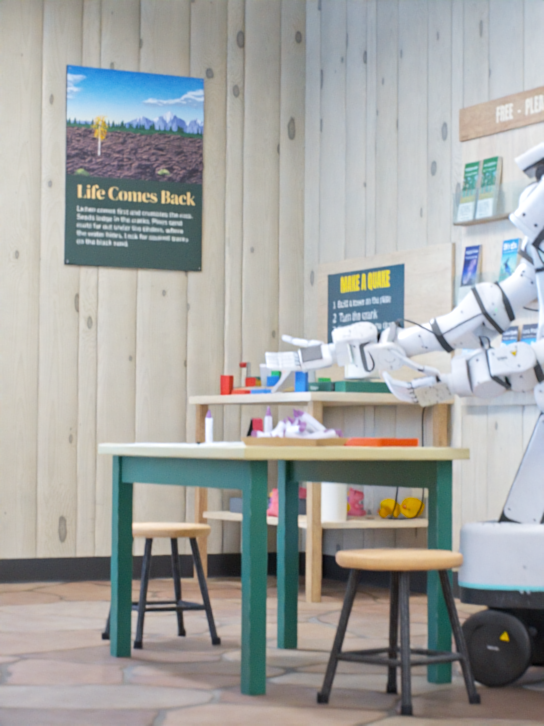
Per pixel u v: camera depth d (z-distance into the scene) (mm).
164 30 7731
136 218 7633
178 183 7722
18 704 4075
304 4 8030
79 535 7491
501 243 6610
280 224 7943
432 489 4502
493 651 4413
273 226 7927
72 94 7526
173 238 7704
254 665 4250
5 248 7392
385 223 7380
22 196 7431
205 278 7777
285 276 7945
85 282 7538
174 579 5434
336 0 7789
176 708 4055
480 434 6736
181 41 7764
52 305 7472
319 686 4409
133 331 7625
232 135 7855
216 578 7711
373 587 7317
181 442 7704
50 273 7473
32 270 7439
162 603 5425
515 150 6547
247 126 7888
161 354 7677
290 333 7947
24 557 7385
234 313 7832
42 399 7440
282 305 7934
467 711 4026
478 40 6815
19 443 7391
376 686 4417
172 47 7744
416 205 7173
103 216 7569
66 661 4864
